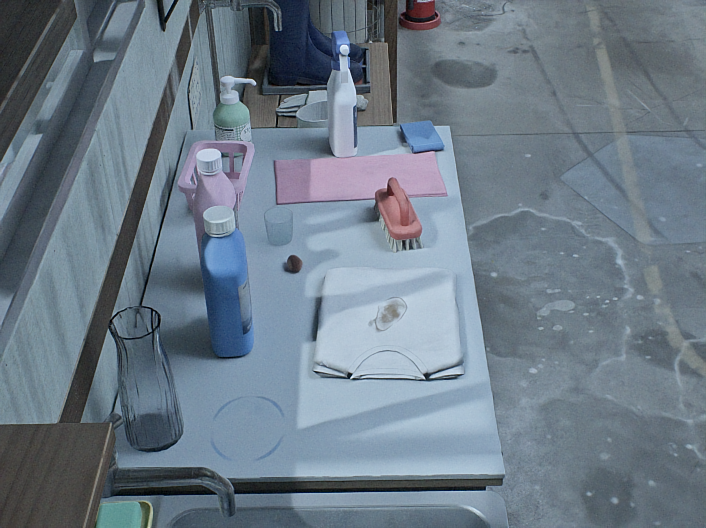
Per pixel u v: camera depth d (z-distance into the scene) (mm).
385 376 1515
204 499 1336
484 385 1501
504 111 3832
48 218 1208
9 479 672
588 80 4020
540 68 4114
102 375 1438
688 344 2761
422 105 3884
